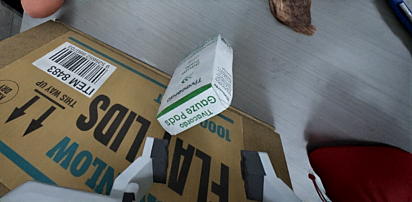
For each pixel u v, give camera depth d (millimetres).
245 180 122
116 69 281
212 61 198
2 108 195
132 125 213
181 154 198
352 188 200
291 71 238
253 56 250
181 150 202
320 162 234
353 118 226
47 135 184
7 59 250
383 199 187
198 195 171
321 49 221
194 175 184
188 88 188
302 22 211
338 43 214
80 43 312
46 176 157
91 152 180
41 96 217
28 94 215
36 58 263
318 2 212
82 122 202
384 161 205
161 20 284
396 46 197
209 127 234
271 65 244
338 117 231
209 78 175
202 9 259
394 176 193
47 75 243
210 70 185
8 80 224
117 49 324
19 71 238
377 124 219
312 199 267
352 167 211
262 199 116
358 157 216
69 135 189
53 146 177
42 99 214
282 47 235
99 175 167
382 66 205
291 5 211
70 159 172
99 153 181
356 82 217
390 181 191
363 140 228
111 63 289
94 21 329
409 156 207
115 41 323
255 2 234
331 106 231
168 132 195
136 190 108
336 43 215
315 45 222
